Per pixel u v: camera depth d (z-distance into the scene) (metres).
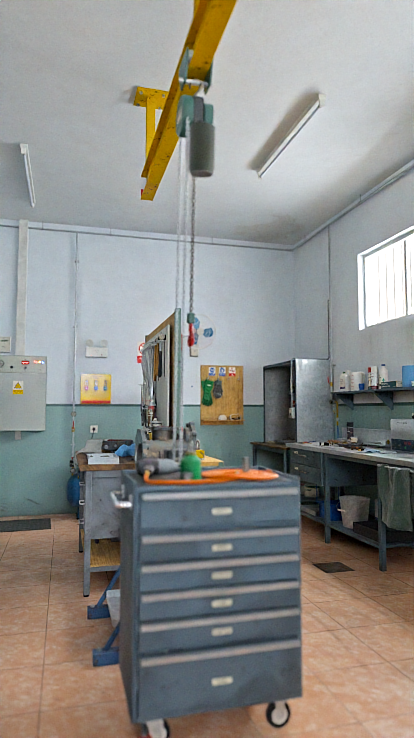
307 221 6.252
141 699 1.798
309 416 5.904
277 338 6.990
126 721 2.040
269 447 6.206
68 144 4.443
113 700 2.187
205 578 1.886
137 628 1.874
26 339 6.150
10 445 6.019
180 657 1.821
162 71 3.484
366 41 3.199
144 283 6.570
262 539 1.953
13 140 4.377
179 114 2.398
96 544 3.942
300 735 1.953
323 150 4.542
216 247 6.857
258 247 6.952
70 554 4.397
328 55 3.326
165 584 1.847
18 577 3.792
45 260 6.273
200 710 1.849
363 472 4.952
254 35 3.149
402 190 4.846
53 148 4.511
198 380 6.661
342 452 4.460
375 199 5.269
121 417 6.373
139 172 4.965
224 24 2.104
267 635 1.934
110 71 3.484
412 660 2.539
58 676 2.384
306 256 6.761
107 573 3.887
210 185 5.252
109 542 4.002
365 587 3.584
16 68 3.454
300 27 3.082
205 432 6.636
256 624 1.923
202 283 6.770
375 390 4.798
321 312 6.332
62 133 4.266
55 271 6.295
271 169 4.902
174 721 2.040
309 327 6.636
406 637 2.796
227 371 6.753
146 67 3.443
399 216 4.882
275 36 3.157
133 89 3.680
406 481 3.542
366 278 5.529
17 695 2.225
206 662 1.865
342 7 2.929
